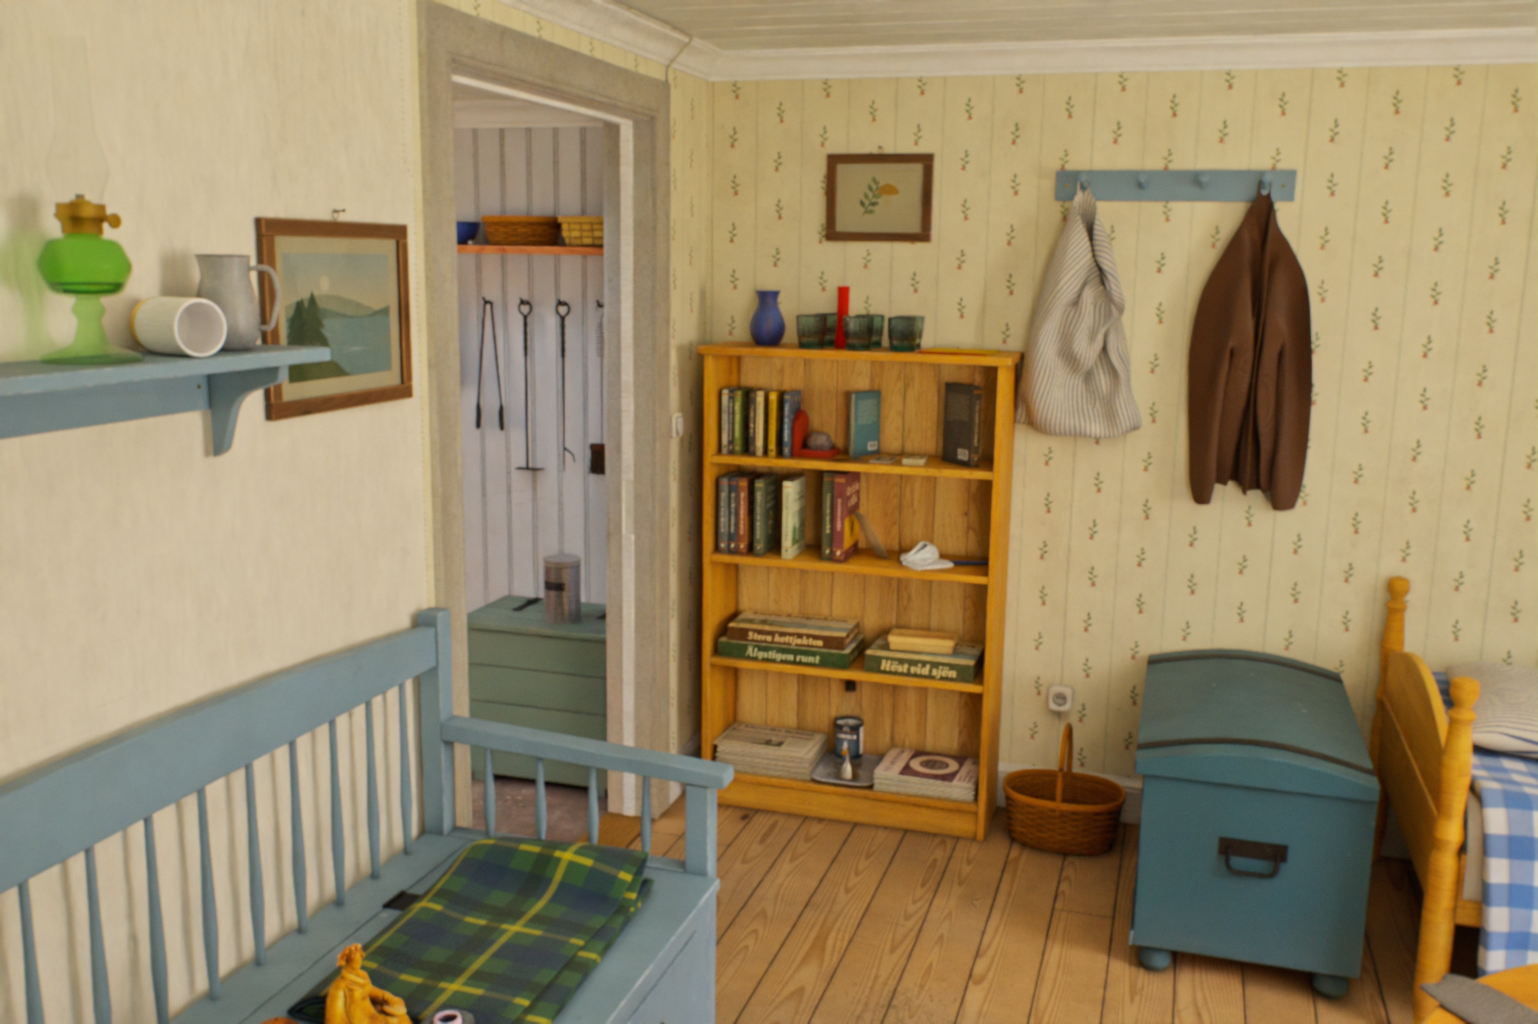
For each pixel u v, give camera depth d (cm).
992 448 377.1
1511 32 320.7
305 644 223.9
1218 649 366.3
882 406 384.1
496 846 235.0
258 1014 197.8
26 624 169.0
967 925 324.5
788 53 370.9
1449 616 352.8
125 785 179.3
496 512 428.9
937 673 368.8
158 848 194.2
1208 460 351.9
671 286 369.8
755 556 379.0
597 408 412.6
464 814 276.4
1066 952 312.7
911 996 292.8
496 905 223.9
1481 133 331.7
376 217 234.9
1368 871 284.9
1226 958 311.1
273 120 207.2
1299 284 344.0
